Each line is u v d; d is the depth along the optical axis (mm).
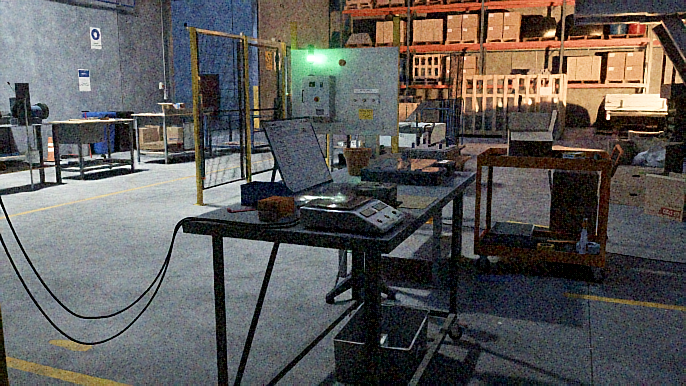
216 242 1932
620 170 6686
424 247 4177
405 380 2518
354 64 5777
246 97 7542
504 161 4027
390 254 3998
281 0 20142
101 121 8878
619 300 3631
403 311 2977
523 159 3978
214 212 2000
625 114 12783
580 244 4020
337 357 2603
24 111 7723
